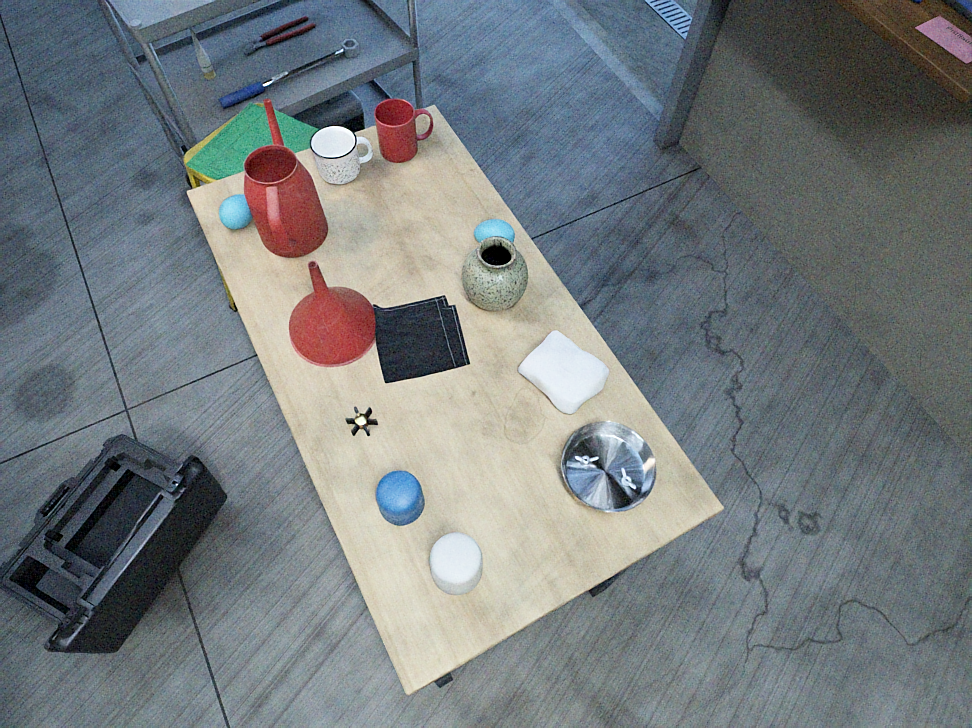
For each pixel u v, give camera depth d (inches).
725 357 84.45
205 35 80.76
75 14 112.63
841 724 65.12
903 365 81.84
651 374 82.98
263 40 80.72
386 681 65.77
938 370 77.62
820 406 81.54
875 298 81.38
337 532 40.12
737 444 78.84
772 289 89.68
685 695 65.94
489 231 48.73
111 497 71.12
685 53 88.04
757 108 85.45
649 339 85.39
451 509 40.98
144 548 55.23
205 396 79.81
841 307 86.87
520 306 48.21
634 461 42.31
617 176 98.63
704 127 95.76
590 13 116.87
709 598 70.41
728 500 75.55
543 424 43.86
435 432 43.37
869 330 84.31
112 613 55.65
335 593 69.56
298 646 67.05
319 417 43.64
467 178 53.94
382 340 46.05
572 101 106.00
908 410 81.63
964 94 49.47
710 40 86.24
